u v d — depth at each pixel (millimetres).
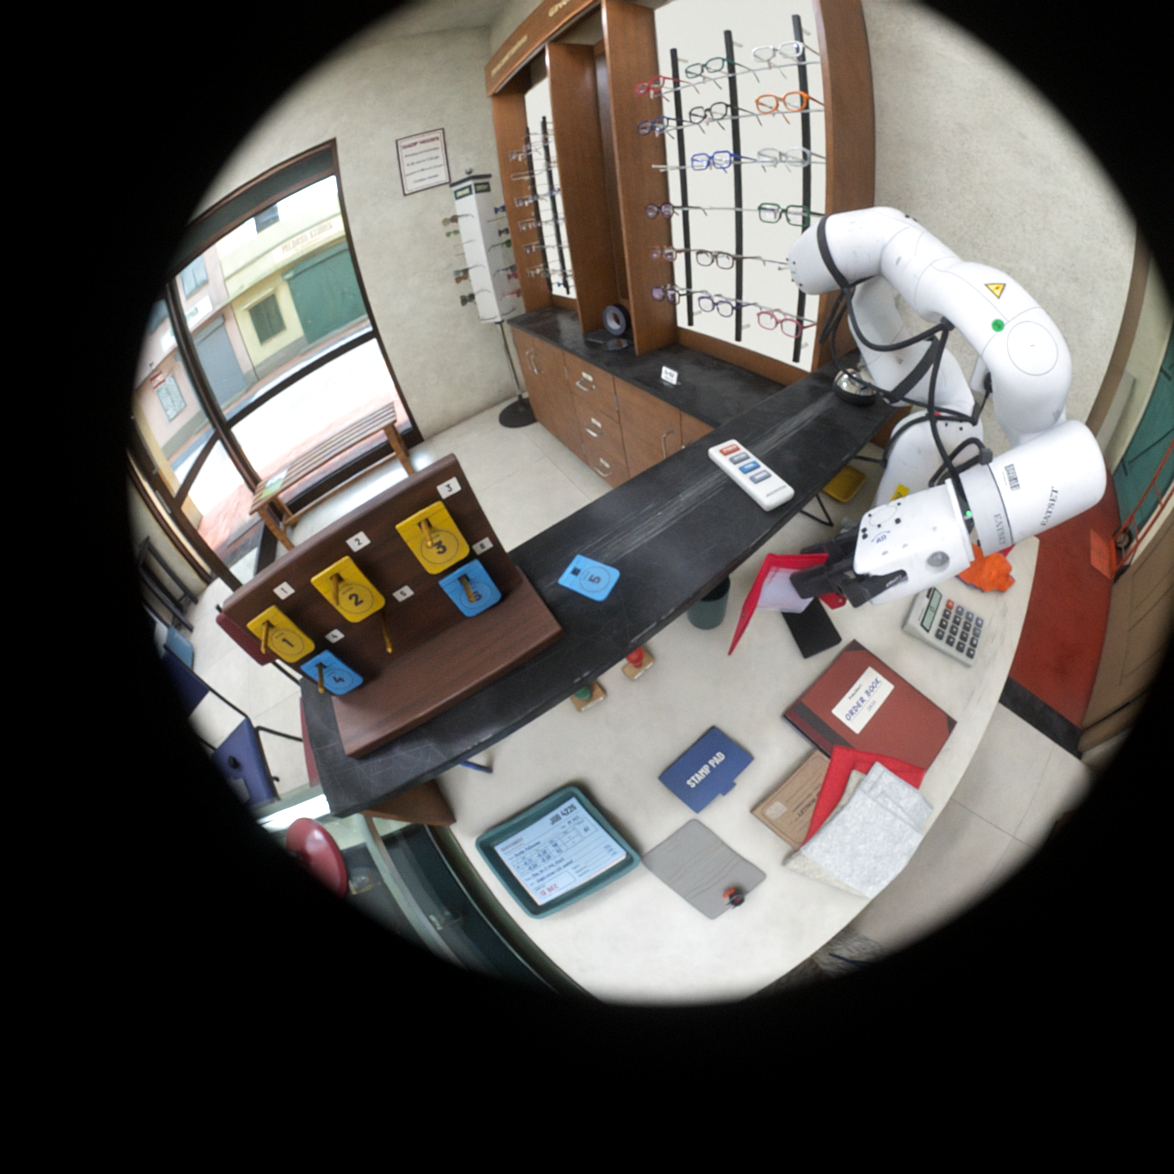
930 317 292
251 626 143
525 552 399
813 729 403
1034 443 195
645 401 1211
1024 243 411
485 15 860
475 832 302
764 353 1106
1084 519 1364
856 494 757
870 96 445
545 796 361
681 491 459
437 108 1281
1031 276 436
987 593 518
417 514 227
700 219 1005
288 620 168
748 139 722
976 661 428
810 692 446
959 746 332
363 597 213
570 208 1212
